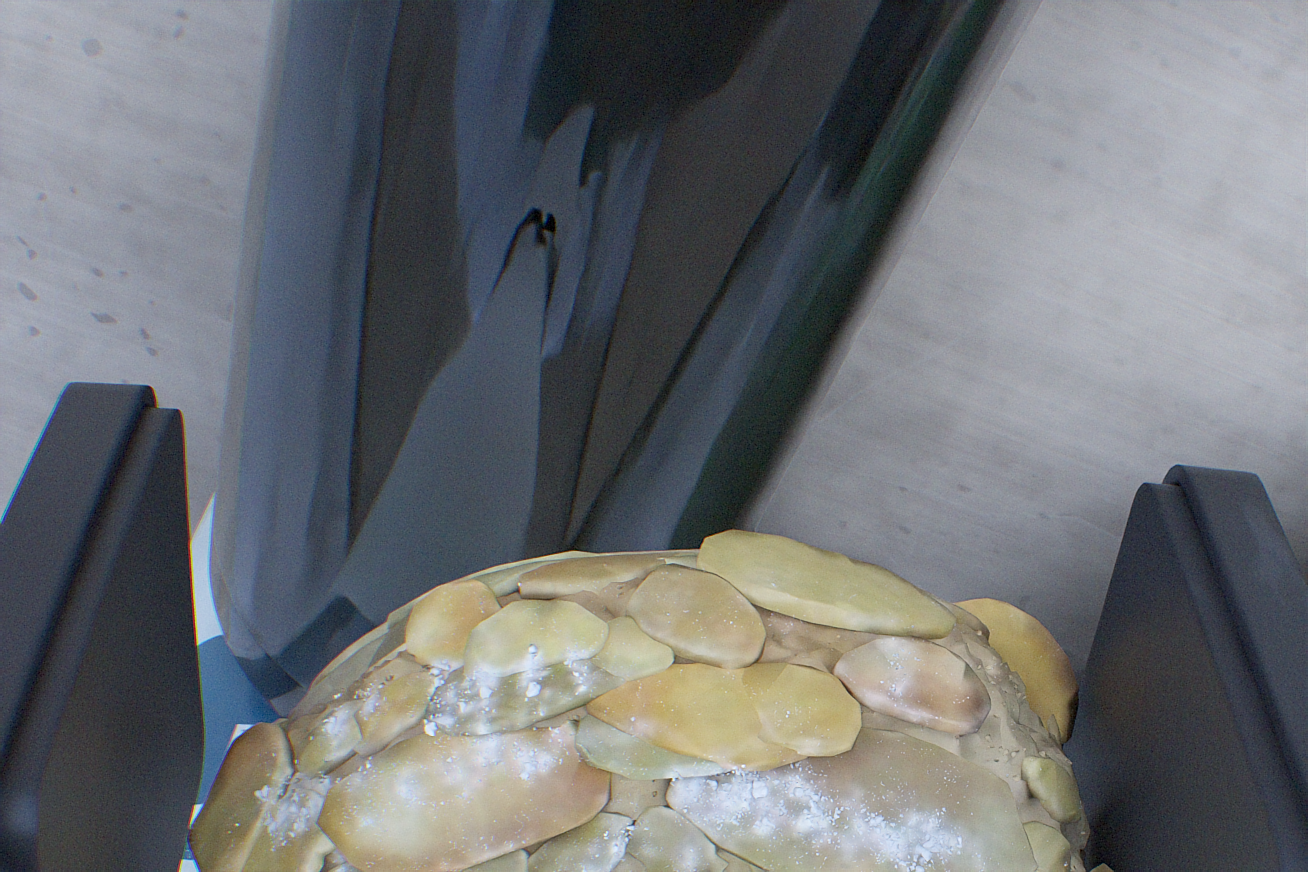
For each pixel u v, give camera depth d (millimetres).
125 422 103
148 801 107
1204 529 116
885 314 244
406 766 105
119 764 99
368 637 121
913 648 114
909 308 243
